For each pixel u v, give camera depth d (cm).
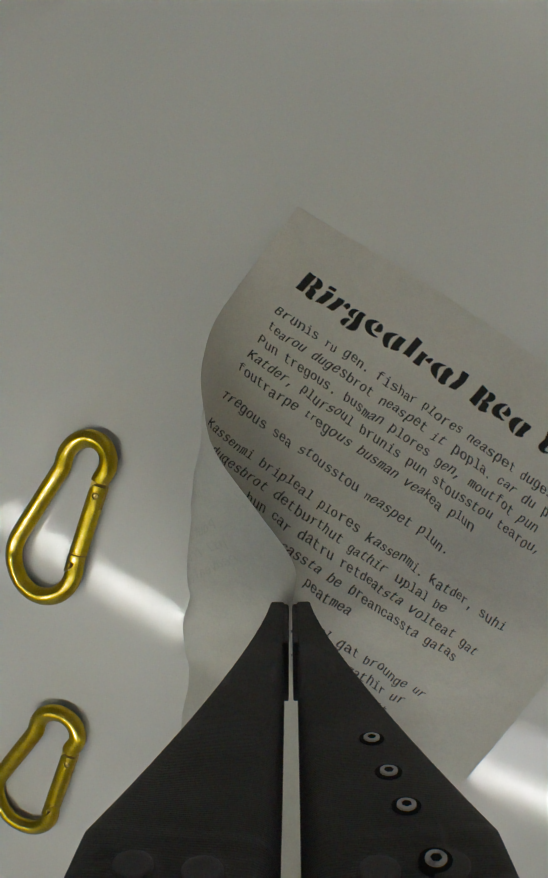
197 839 5.3
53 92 19.0
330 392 16.7
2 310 18.6
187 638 15.9
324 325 16.8
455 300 16.4
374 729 7.7
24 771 17.5
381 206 16.9
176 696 16.9
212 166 17.8
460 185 16.5
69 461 17.4
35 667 17.7
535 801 14.9
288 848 11.9
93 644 17.4
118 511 17.5
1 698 17.8
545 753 15.0
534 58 16.3
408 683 15.7
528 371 15.8
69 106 18.8
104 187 18.3
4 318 18.6
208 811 5.8
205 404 15.6
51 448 18.0
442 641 15.7
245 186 17.6
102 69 18.7
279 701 9.1
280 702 9.1
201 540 15.3
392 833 5.3
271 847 5.4
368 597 15.8
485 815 15.2
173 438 17.4
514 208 16.2
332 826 5.5
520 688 15.2
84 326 18.1
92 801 17.1
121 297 17.9
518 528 15.6
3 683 17.8
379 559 15.9
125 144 18.3
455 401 16.1
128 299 17.9
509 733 15.3
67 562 17.1
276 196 17.4
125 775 17.0
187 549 17.1
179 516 17.2
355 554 15.9
